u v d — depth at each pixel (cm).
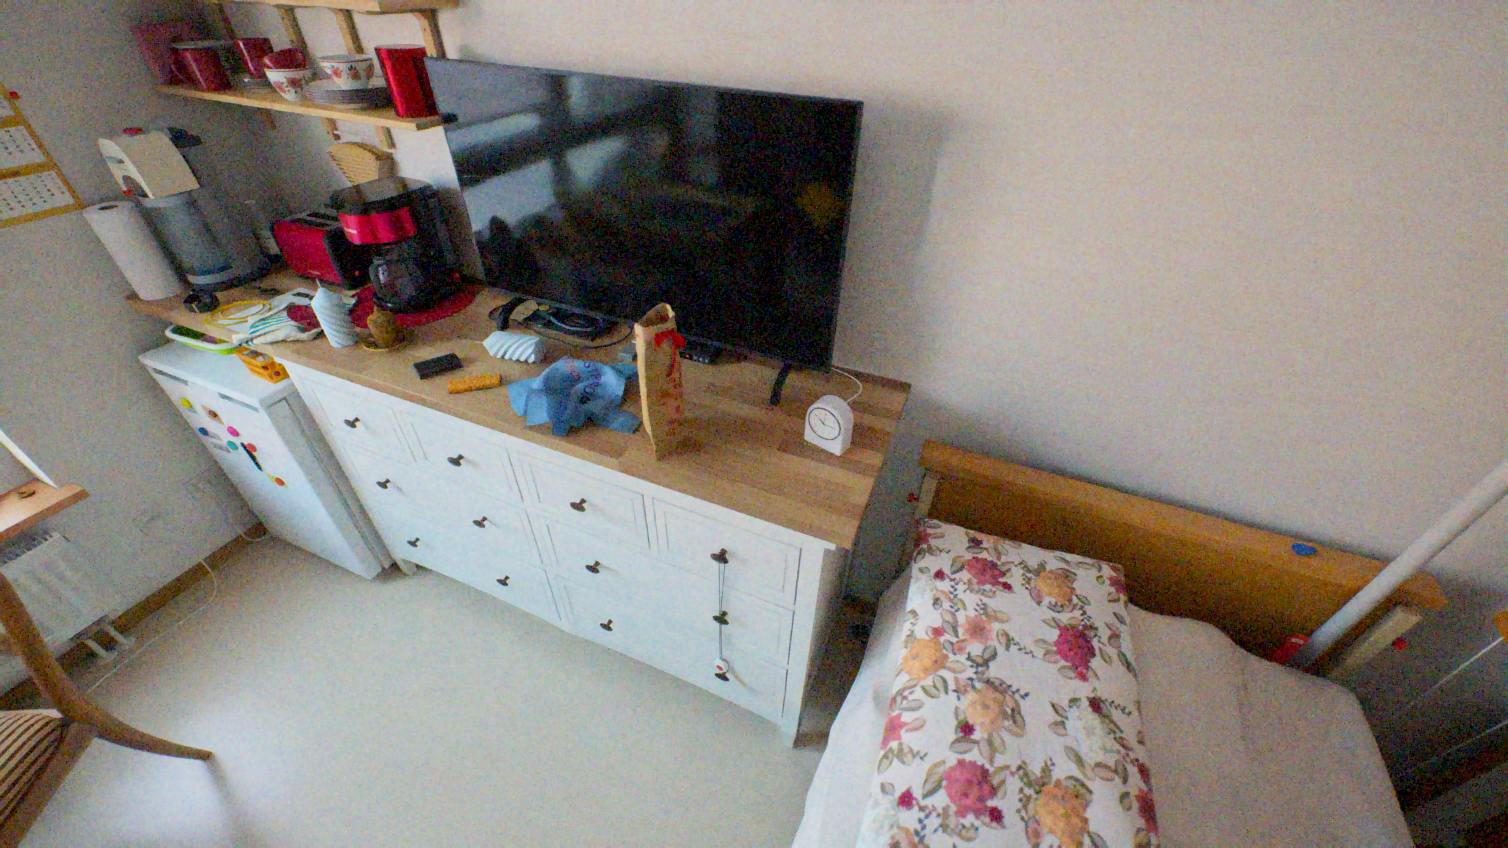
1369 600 116.0
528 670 187.3
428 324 165.1
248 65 156.9
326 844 149.4
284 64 147.1
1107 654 103.6
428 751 167.5
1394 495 118.8
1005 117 108.5
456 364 146.9
